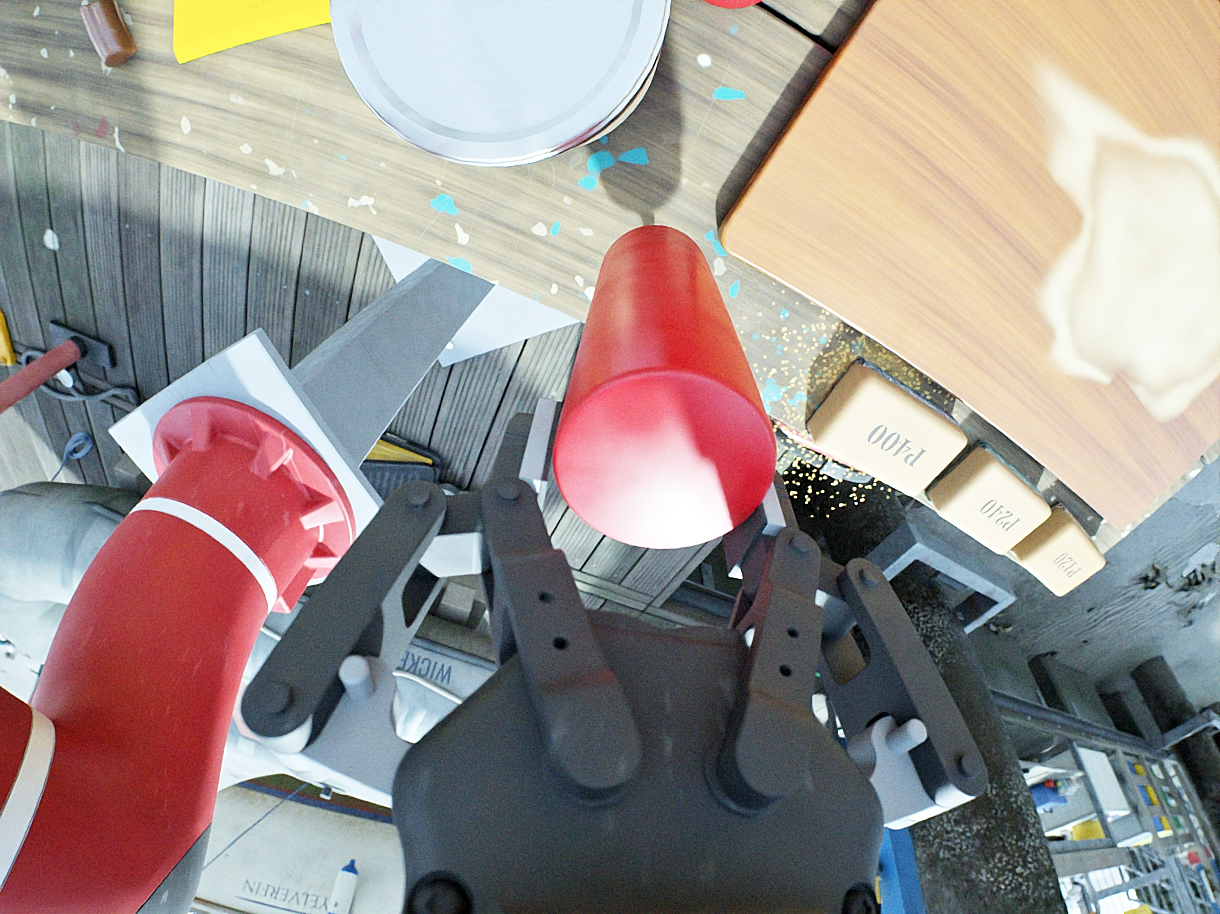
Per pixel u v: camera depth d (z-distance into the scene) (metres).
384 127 0.229
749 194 0.234
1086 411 0.289
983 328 0.264
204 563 0.286
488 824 0.062
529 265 0.282
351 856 3.174
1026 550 0.376
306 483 0.371
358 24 0.115
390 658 0.093
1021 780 1.169
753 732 0.071
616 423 0.110
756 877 0.062
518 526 0.101
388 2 0.111
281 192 0.251
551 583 0.086
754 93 0.209
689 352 0.107
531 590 0.084
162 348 1.181
